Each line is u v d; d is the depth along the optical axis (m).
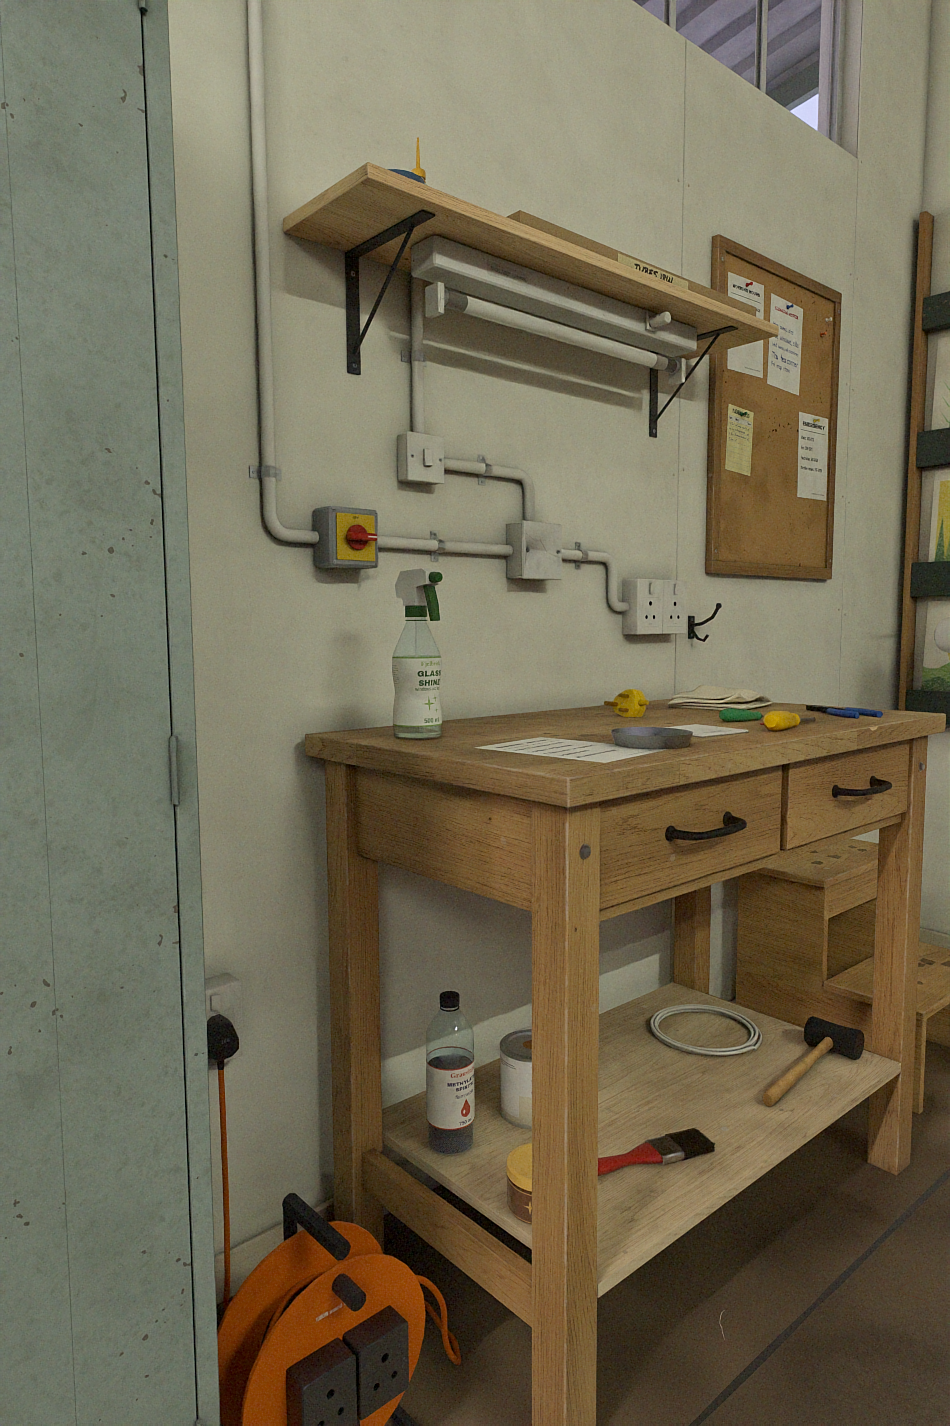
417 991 1.611
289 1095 1.449
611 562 1.846
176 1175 0.828
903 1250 1.492
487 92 1.572
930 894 2.804
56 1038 0.749
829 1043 1.677
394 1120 1.482
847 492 2.510
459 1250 1.252
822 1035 1.700
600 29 1.744
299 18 1.331
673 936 2.114
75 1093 0.763
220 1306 1.377
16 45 0.680
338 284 1.404
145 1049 0.800
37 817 0.727
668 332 1.717
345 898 1.375
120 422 0.748
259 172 1.286
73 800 0.744
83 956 0.759
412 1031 1.609
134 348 0.751
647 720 1.553
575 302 1.546
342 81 1.385
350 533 1.367
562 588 1.784
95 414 0.735
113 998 0.778
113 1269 0.795
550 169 1.683
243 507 1.326
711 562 2.078
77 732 0.743
